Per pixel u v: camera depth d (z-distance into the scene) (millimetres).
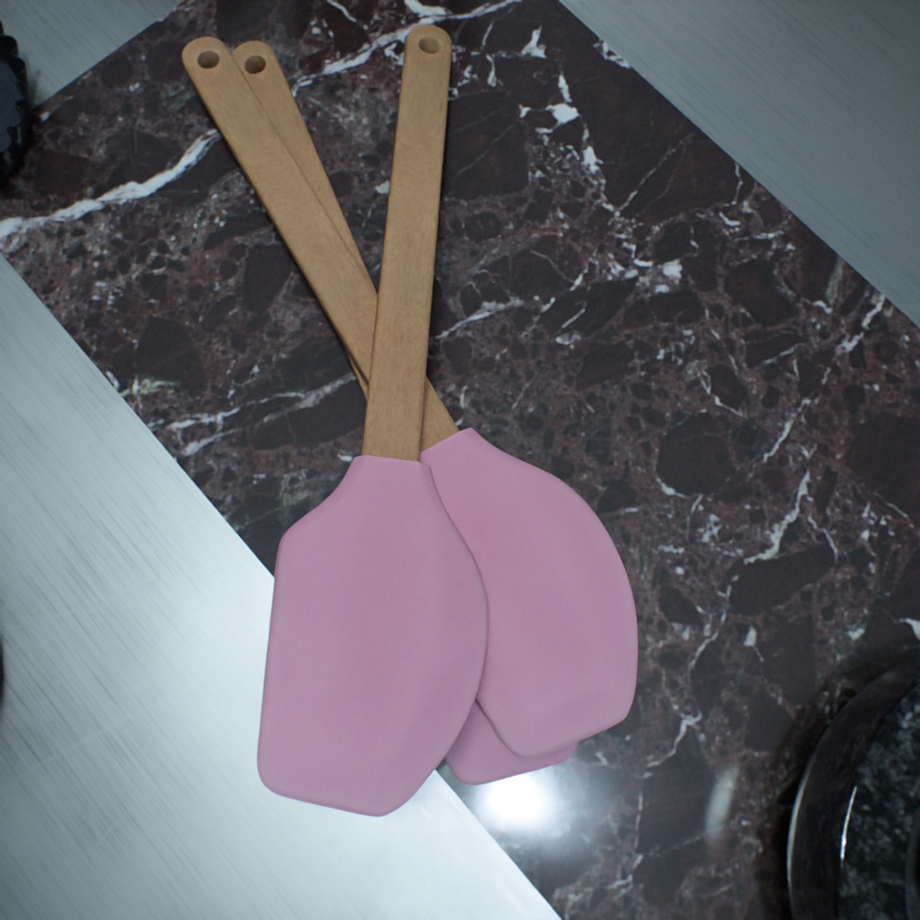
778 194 386
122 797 329
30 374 370
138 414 364
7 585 349
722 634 340
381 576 297
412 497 309
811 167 390
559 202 385
